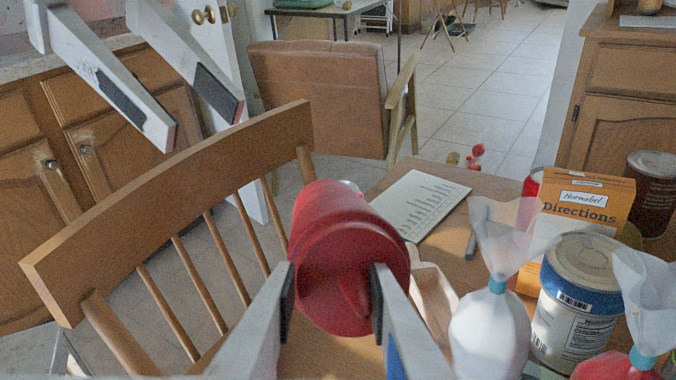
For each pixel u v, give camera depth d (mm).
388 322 122
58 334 755
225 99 213
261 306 122
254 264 1764
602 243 437
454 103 3018
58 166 1337
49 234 1368
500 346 289
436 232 682
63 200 1376
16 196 1261
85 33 195
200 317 1547
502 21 4925
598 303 393
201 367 507
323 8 2464
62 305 401
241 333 106
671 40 1254
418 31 4844
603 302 391
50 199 1348
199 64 215
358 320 169
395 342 109
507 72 3468
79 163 1397
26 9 197
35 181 1296
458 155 2276
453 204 730
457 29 4707
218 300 1611
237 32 2810
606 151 1510
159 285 1704
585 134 1518
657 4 1416
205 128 1968
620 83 1383
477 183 791
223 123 1811
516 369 299
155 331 1510
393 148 1875
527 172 2187
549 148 2058
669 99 1348
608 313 398
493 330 289
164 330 1510
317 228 179
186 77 230
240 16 2635
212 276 1724
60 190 1360
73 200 1403
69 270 404
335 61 1617
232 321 1520
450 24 4883
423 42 4148
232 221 2032
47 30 202
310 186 314
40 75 1250
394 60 3988
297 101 649
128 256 472
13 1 194
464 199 751
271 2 2692
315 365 497
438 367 92
